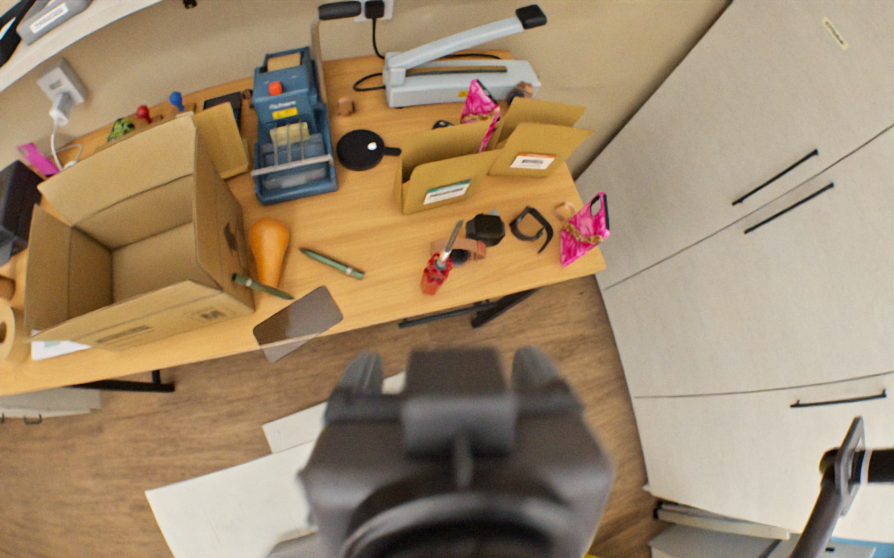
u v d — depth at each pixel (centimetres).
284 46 61.8
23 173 40.6
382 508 7.7
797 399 65.7
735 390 88.8
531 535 7.7
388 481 8.9
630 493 140.4
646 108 103.4
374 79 69.8
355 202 61.4
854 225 45.8
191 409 119.7
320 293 56.1
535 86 70.0
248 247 55.9
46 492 85.1
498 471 8.3
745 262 81.0
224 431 120.4
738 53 62.9
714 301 94.8
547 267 64.3
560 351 153.4
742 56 62.1
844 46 33.3
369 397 13.1
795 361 66.7
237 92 63.0
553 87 98.2
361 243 59.6
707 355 100.0
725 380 92.8
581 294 162.7
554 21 72.1
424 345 144.4
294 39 61.0
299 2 52.7
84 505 91.6
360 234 59.9
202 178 37.7
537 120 56.3
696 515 118.1
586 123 121.4
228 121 51.7
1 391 35.4
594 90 102.4
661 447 126.3
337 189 60.1
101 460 101.8
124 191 39.6
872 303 43.0
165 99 60.3
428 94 65.9
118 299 48.2
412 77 64.1
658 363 124.9
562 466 9.2
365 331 141.8
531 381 15.9
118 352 46.3
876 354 41.8
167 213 49.1
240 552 40.4
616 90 103.7
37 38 18.2
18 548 62.1
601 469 9.0
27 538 68.7
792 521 60.6
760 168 69.3
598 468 9.1
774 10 46.5
